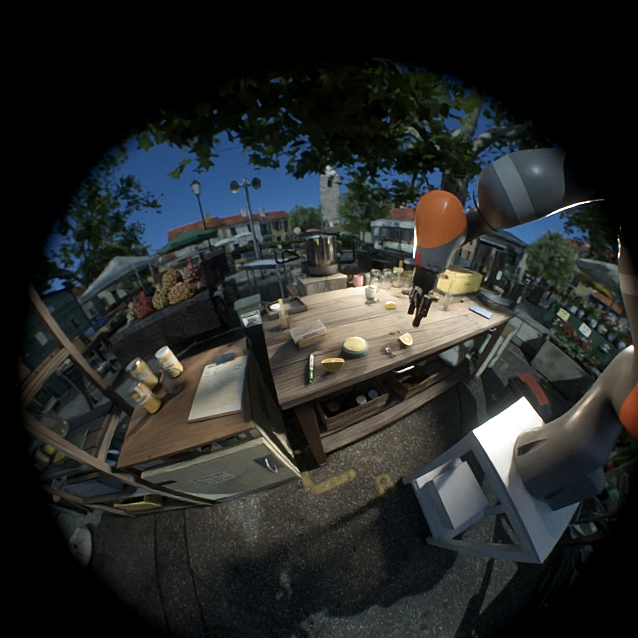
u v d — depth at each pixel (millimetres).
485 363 1360
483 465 349
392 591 484
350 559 646
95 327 1402
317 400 552
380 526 774
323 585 536
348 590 512
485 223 223
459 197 1501
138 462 306
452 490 635
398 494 904
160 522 633
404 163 1228
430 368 1387
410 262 1474
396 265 3602
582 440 138
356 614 403
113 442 463
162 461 389
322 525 796
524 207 114
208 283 1453
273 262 1824
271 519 808
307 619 380
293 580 550
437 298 887
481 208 195
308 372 497
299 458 1109
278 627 326
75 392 1485
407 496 887
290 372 499
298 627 339
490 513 534
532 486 227
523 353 1885
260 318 792
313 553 674
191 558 529
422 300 400
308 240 895
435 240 291
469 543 365
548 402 717
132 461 301
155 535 553
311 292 1027
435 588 448
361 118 616
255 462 577
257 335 845
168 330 1430
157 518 646
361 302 849
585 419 144
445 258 318
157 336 1387
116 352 1150
